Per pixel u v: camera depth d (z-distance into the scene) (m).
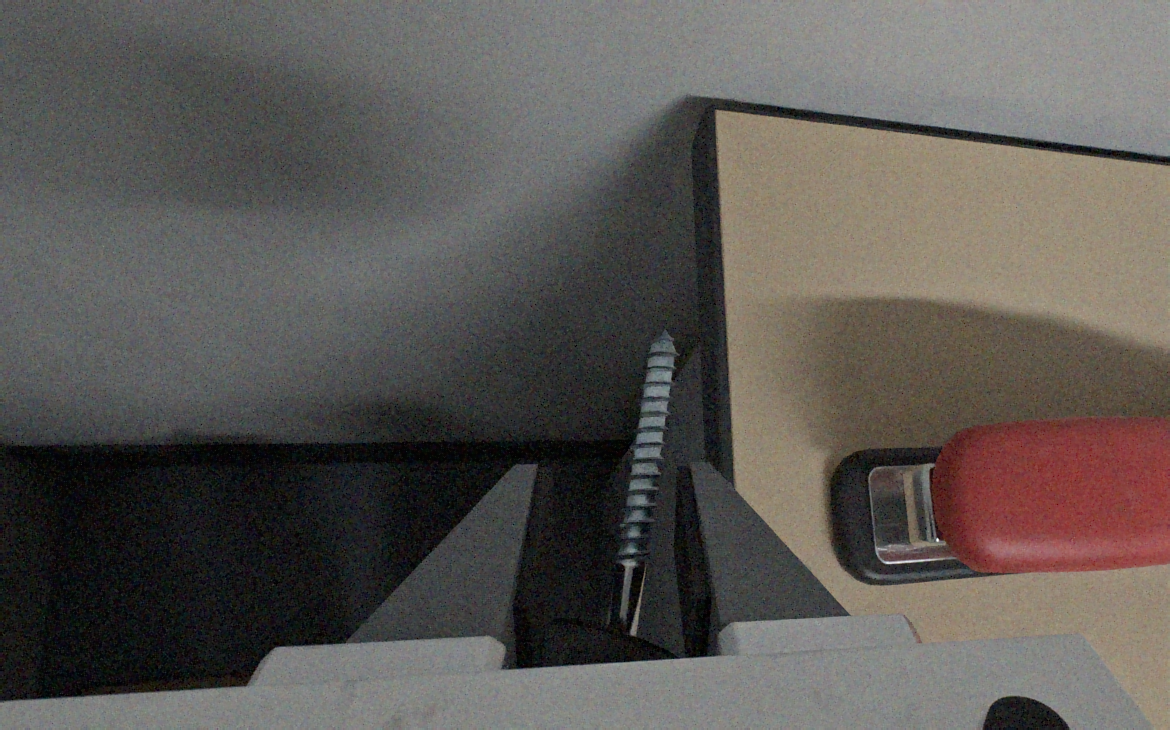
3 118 0.227
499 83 0.225
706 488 0.112
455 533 0.095
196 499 0.780
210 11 0.191
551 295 0.396
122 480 0.765
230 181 0.269
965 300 0.235
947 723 0.053
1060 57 0.230
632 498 0.112
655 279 0.383
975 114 0.257
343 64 0.213
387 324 0.424
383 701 0.050
